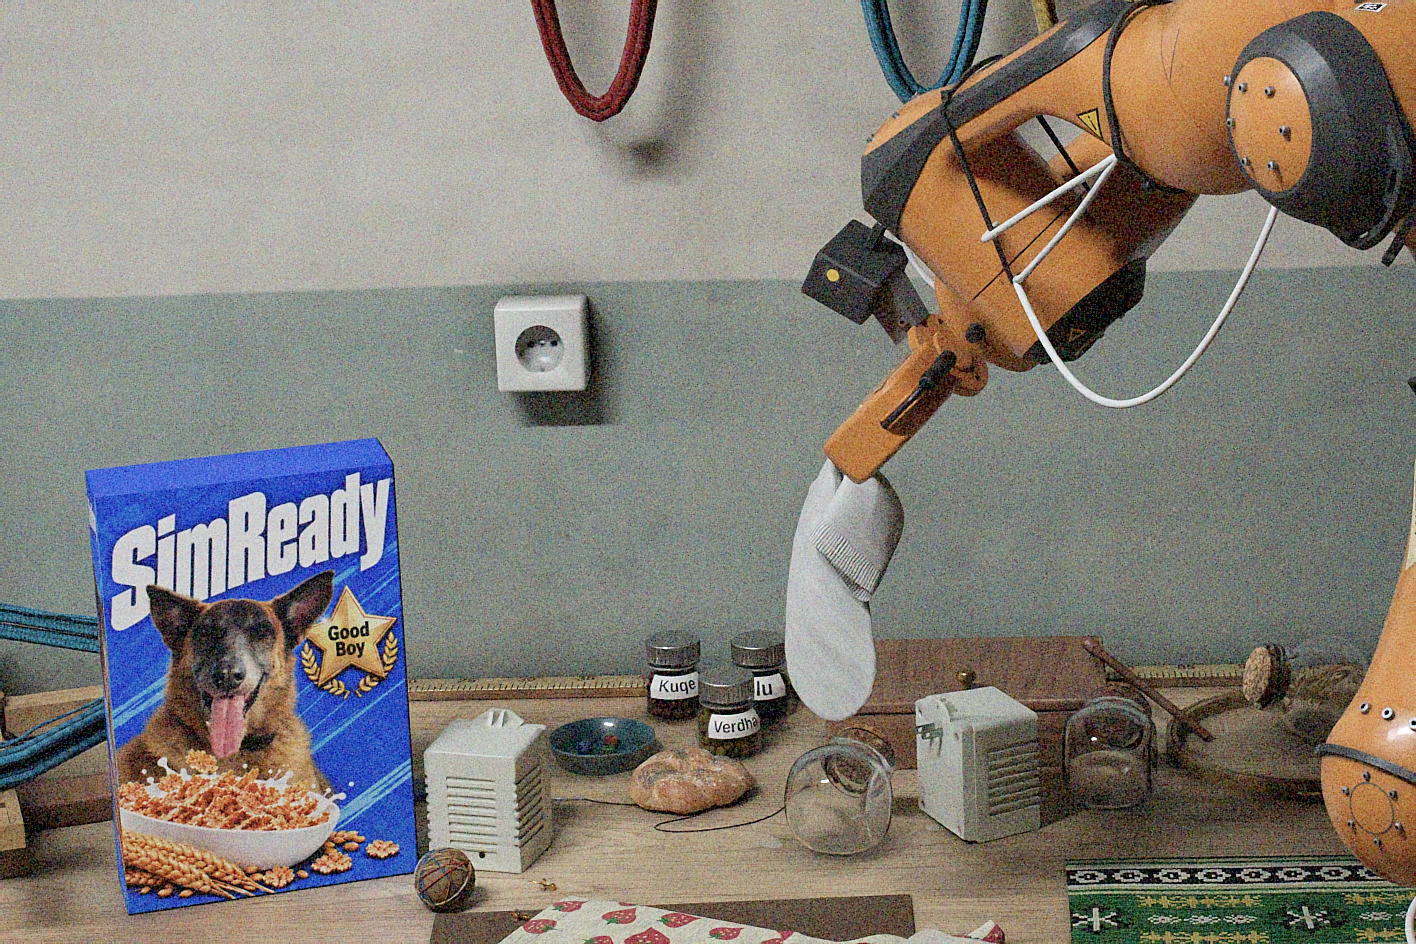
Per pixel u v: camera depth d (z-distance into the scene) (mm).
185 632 2499
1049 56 1986
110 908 2542
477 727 2614
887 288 2272
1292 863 2540
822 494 2336
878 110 2848
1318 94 1727
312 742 2543
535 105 2859
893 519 2341
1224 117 1887
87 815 2697
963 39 2765
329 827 2559
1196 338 2879
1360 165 1726
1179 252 2864
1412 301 2866
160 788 2516
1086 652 2838
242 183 2882
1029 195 2106
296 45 2855
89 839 2670
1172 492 2908
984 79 2046
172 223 2891
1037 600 2932
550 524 2935
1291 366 2881
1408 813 1710
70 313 2911
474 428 2920
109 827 2692
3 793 2506
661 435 2915
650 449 2918
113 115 2873
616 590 2945
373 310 2901
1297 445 2895
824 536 2316
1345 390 2884
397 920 2505
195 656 2505
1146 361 2885
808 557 2347
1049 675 2789
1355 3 1828
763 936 2444
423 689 2938
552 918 2485
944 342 2282
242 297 2903
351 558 2525
